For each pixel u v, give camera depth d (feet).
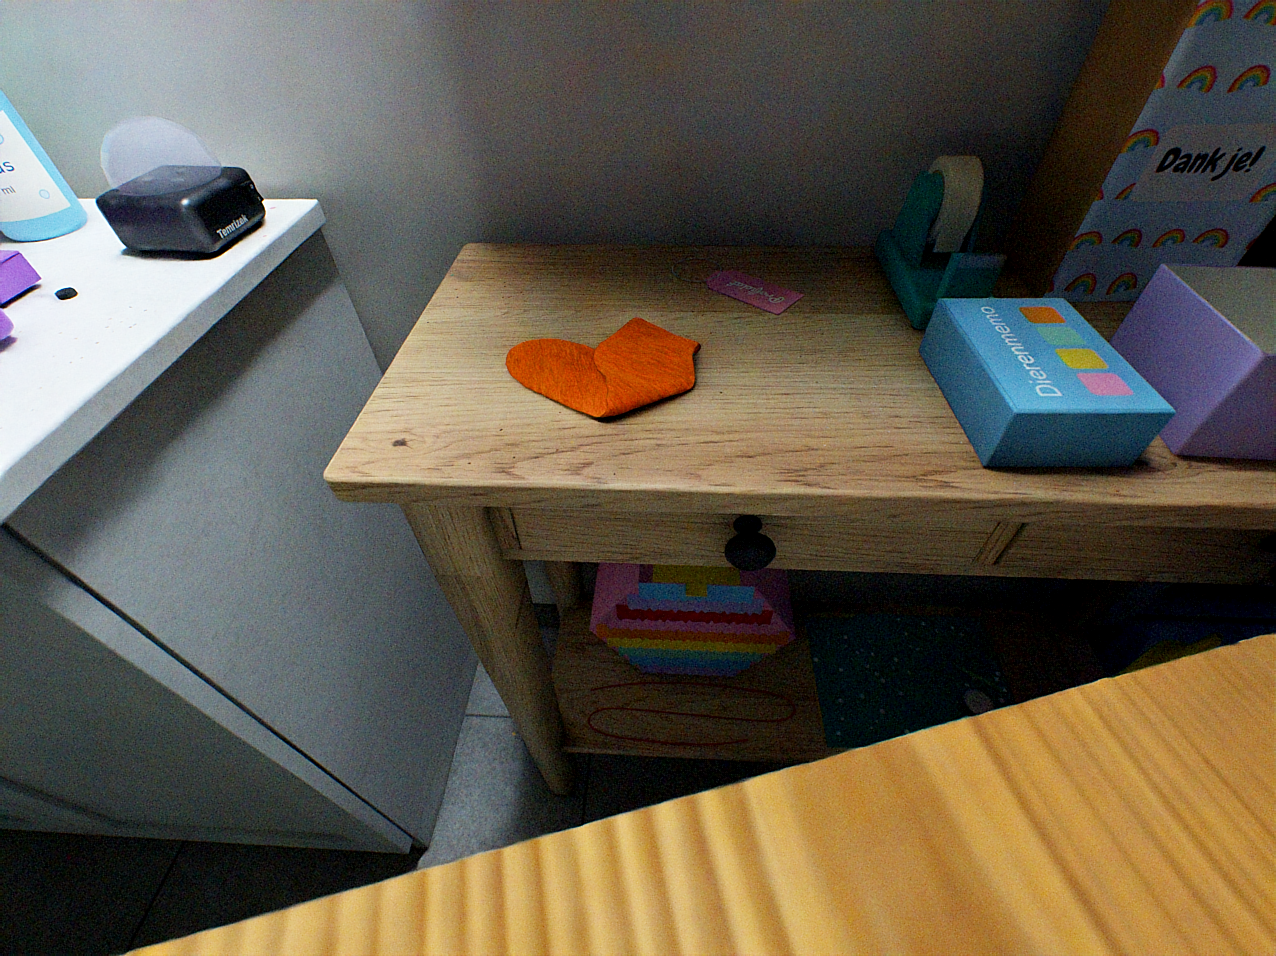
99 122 1.672
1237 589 3.660
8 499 0.950
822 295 1.545
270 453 1.614
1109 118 1.290
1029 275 1.554
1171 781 0.630
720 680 2.686
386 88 1.571
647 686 2.672
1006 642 2.795
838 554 1.378
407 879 0.581
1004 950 0.534
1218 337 1.018
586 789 2.971
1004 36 1.418
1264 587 3.629
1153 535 1.266
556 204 1.770
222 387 1.436
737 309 1.501
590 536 1.379
